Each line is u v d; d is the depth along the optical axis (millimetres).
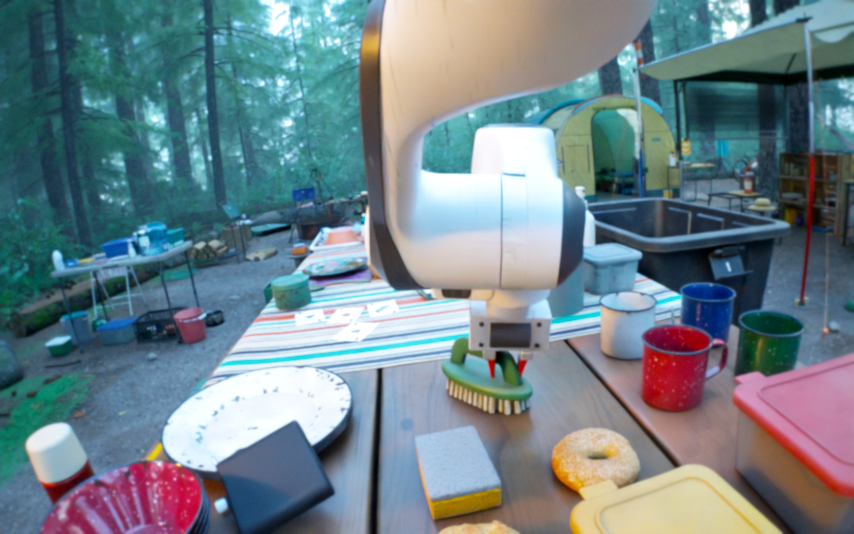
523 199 321
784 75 4748
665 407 470
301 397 596
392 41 182
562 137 7732
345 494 415
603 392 537
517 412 520
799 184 4875
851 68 3671
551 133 390
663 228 1585
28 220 8862
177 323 3337
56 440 537
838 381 312
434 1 153
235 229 7391
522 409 526
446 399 578
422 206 326
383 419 547
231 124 16903
